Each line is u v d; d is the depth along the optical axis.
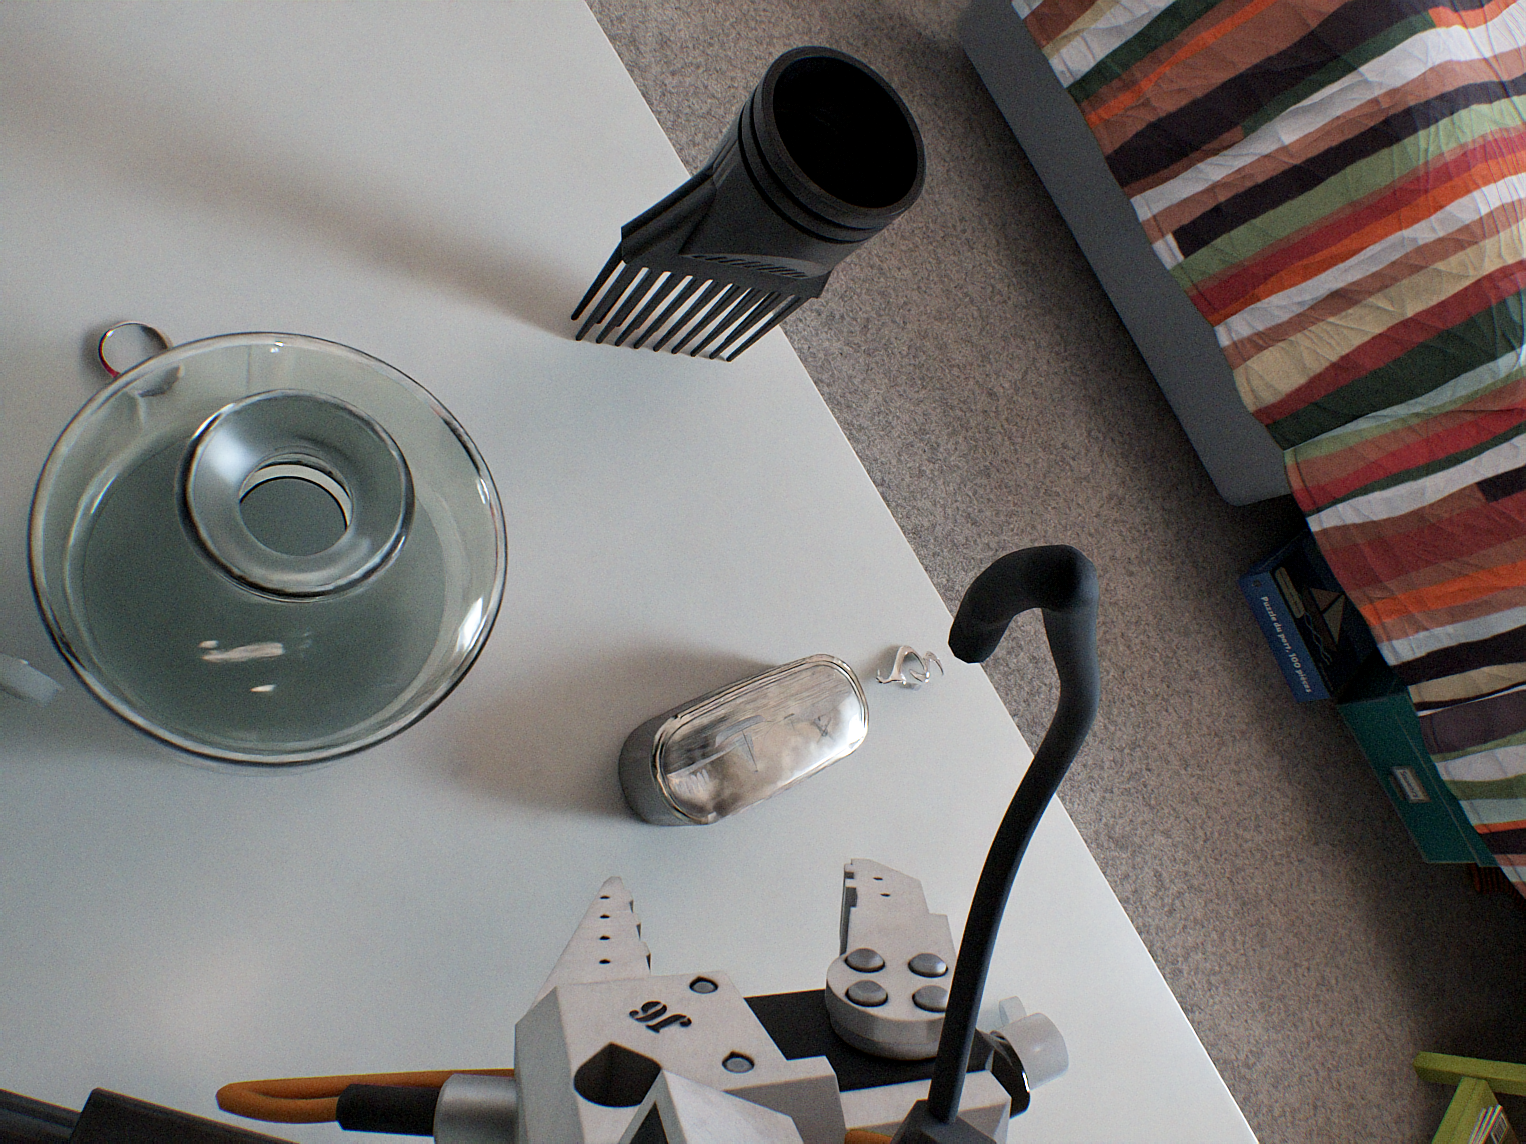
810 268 0.304
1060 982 0.408
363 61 0.353
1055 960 0.409
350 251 0.335
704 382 0.392
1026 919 0.407
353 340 0.328
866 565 0.410
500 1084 0.146
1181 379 1.365
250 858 0.279
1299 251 1.058
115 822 0.264
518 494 0.344
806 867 0.364
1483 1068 1.311
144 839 0.267
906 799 0.392
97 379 0.288
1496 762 1.133
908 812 0.391
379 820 0.298
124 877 0.262
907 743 0.399
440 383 0.340
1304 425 1.128
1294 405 1.119
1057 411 1.331
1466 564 1.074
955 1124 0.122
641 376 0.379
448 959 0.298
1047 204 1.426
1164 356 1.368
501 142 0.373
